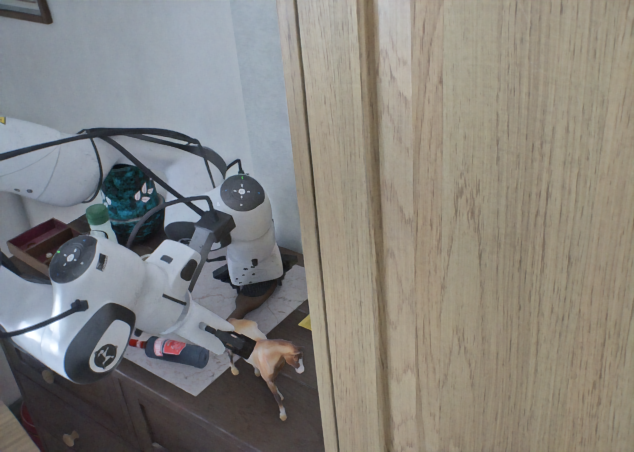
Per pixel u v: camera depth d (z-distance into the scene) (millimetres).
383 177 654
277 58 1414
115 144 1136
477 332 666
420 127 595
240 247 1280
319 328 801
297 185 713
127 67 1709
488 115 552
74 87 1882
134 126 1804
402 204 651
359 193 670
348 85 617
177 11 1518
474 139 570
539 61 507
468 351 685
